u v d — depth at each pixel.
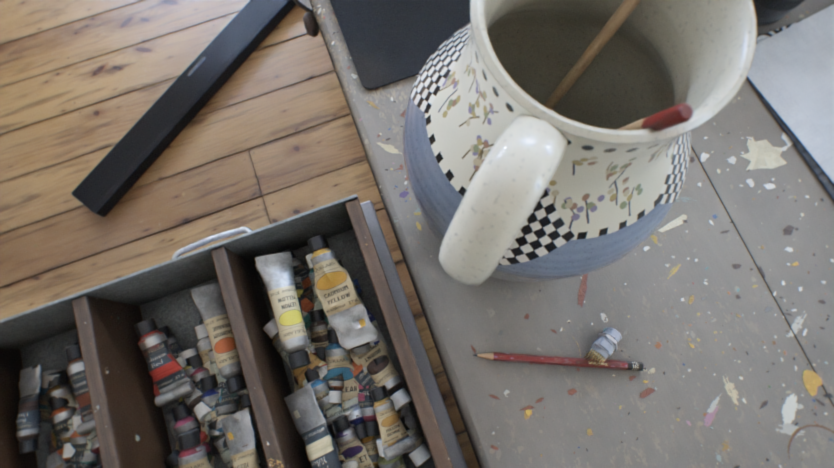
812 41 0.563
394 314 0.436
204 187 1.348
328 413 0.473
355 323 0.467
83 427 0.466
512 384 0.480
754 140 0.539
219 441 0.474
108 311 0.473
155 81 1.432
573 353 0.486
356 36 0.575
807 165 0.530
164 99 1.369
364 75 0.562
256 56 1.447
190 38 1.466
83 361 0.432
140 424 0.460
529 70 0.421
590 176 0.249
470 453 1.169
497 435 0.468
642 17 0.283
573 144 0.218
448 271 0.233
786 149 0.535
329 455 0.422
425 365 0.519
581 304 0.497
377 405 0.437
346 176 1.349
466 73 0.265
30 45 1.469
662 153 0.254
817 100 0.544
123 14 1.491
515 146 0.192
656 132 0.205
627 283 0.502
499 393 0.478
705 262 0.506
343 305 0.466
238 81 1.427
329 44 0.580
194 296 0.491
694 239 0.512
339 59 0.572
